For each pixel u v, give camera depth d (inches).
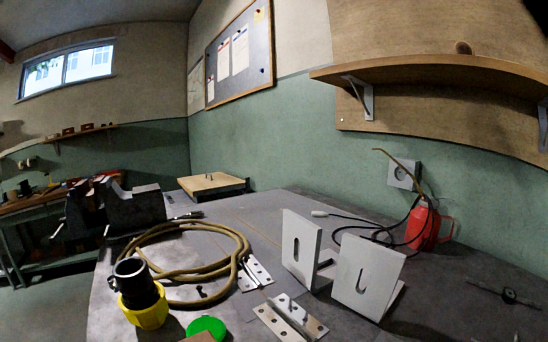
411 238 14.49
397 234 17.06
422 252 13.61
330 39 21.77
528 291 4.17
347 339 7.76
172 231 19.06
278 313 9.88
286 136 34.58
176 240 17.58
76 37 44.91
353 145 23.95
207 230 19.49
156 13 57.86
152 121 80.55
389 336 6.32
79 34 45.16
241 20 36.96
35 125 47.37
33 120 45.91
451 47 9.33
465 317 6.35
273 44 31.02
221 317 9.61
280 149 36.70
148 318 7.62
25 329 22.93
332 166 27.62
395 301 9.45
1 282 32.10
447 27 8.50
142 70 70.47
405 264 12.58
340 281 9.58
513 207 8.15
